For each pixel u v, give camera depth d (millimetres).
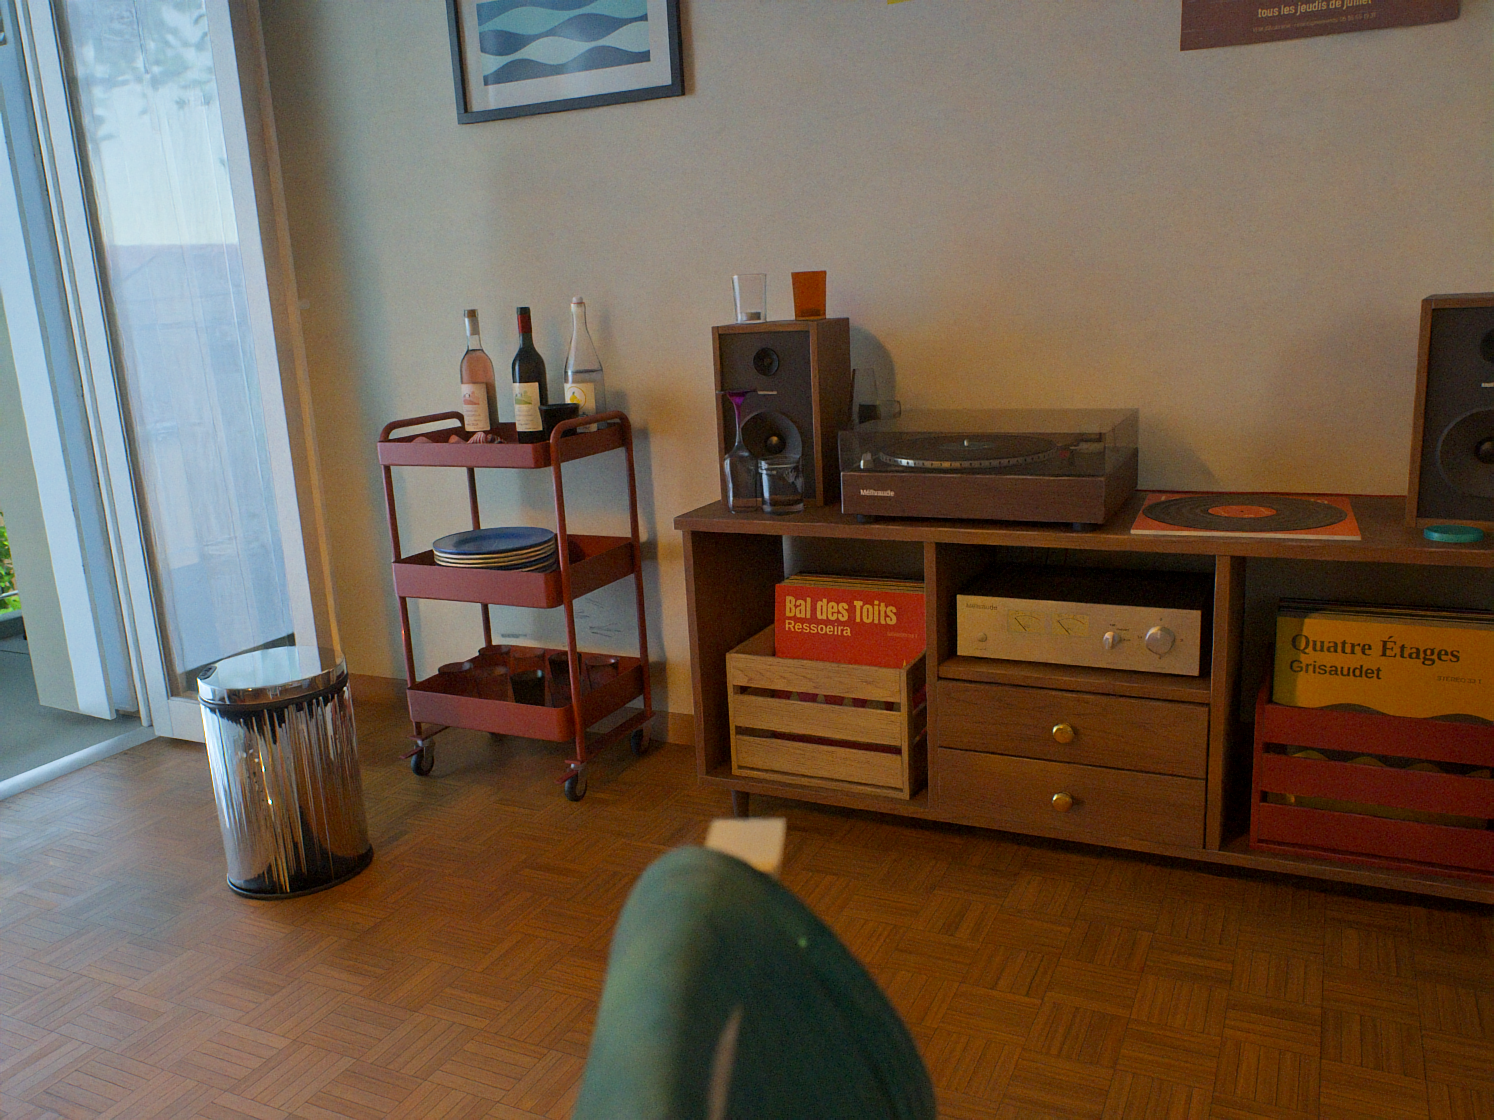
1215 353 2088
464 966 1879
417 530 2977
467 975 1853
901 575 2374
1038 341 2215
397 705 3126
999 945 1859
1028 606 1958
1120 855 2124
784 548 2542
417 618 3043
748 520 2087
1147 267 2105
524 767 2667
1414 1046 1571
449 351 2809
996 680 1970
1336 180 1951
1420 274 1929
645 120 2459
